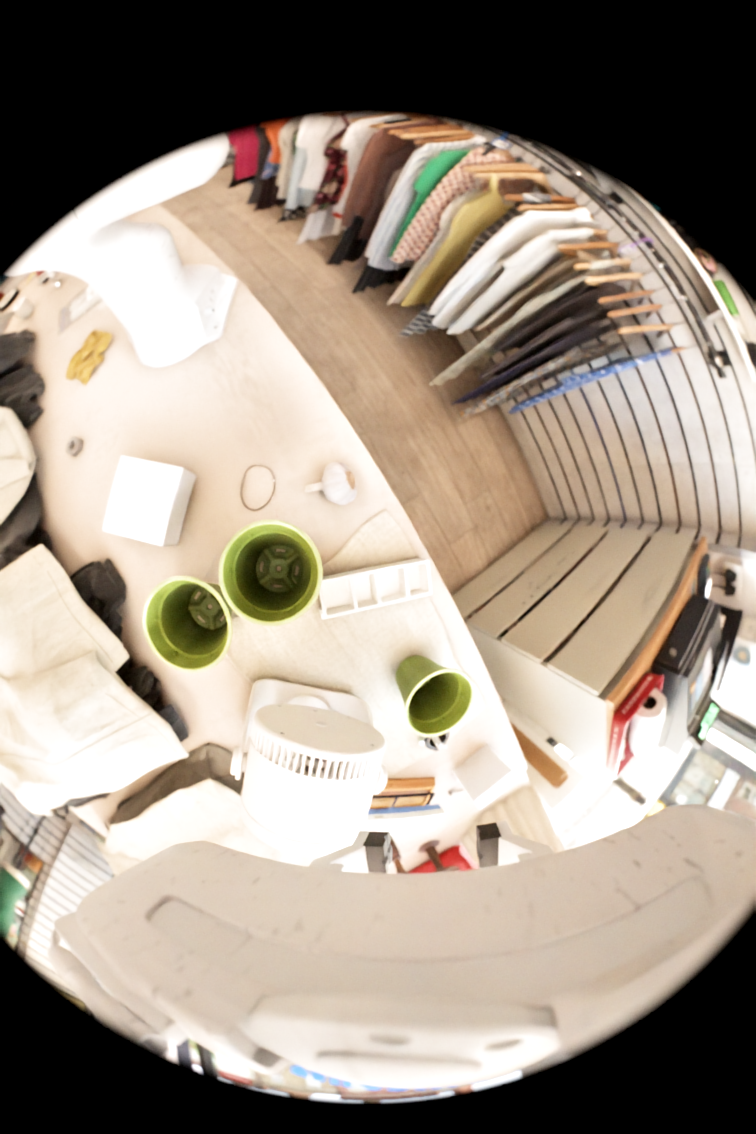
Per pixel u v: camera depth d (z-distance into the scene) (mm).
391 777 568
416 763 574
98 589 315
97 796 341
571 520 1310
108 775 261
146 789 411
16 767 177
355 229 517
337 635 459
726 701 591
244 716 454
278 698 451
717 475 428
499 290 452
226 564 299
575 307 374
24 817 723
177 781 426
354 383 1073
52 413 228
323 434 380
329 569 430
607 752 536
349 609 421
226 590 298
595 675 568
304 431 372
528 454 1315
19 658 176
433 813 499
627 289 265
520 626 897
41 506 270
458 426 1232
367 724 399
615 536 908
